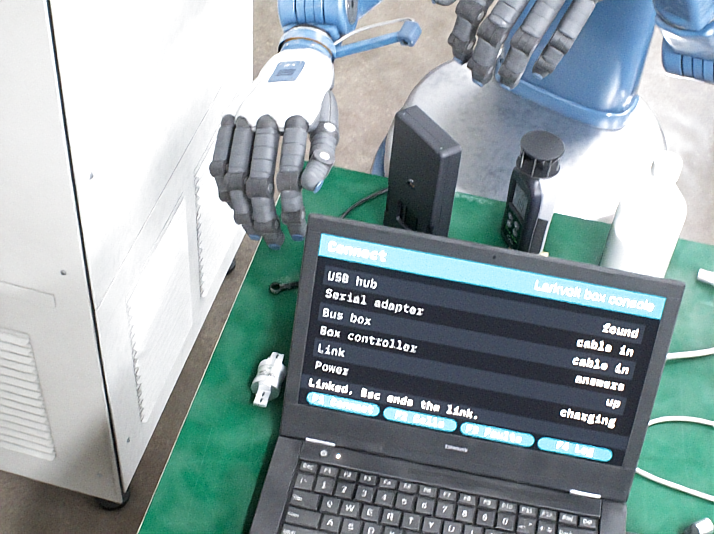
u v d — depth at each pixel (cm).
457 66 237.0
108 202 147.7
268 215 121.4
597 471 108.9
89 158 137.9
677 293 101.8
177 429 205.4
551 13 108.5
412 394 109.0
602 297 103.0
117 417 171.5
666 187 122.3
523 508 108.7
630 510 111.9
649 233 124.0
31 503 192.9
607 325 103.8
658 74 287.3
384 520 106.9
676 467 115.7
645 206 123.2
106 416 167.0
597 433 107.6
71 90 127.9
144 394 180.9
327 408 110.9
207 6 169.3
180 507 109.1
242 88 199.2
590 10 108.8
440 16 298.2
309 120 122.1
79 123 132.4
